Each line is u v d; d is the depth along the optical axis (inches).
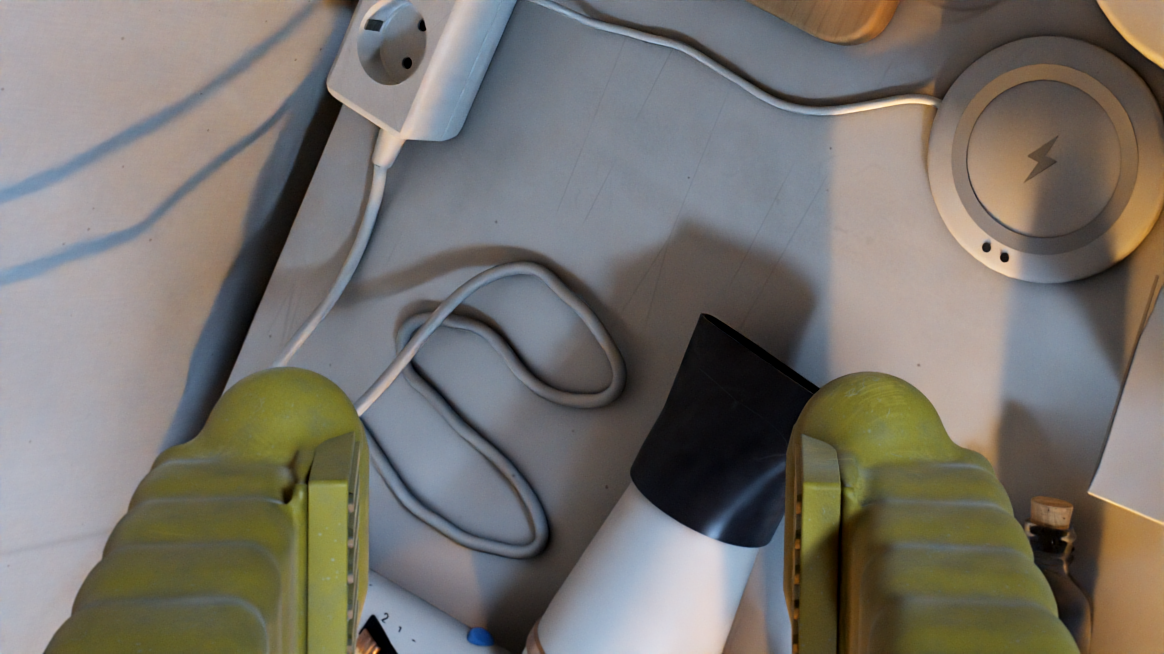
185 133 30.49
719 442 25.10
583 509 28.56
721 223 27.62
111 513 33.66
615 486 28.28
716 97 27.82
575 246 28.98
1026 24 25.30
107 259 30.34
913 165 26.04
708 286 27.66
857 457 10.01
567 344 28.93
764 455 24.86
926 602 7.71
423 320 30.19
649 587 24.97
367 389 31.01
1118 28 24.11
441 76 28.98
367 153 31.37
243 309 34.11
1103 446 20.62
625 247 28.49
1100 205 24.21
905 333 25.92
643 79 28.53
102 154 29.08
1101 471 20.58
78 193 29.04
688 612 25.02
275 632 7.98
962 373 25.43
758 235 27.27
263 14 30.73
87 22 27.50
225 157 31.64
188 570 7.91
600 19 29.03
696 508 24.80
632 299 28.36
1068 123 24.52
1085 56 24.46
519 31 29.85
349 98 29.63
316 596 9.20
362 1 29.63
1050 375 24.77
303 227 32.02
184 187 31.11
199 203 31.63
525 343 29.36
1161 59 23.74
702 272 27.73
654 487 25.12
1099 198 24.23
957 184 25.28
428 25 28.87
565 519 28.73
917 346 25.81
